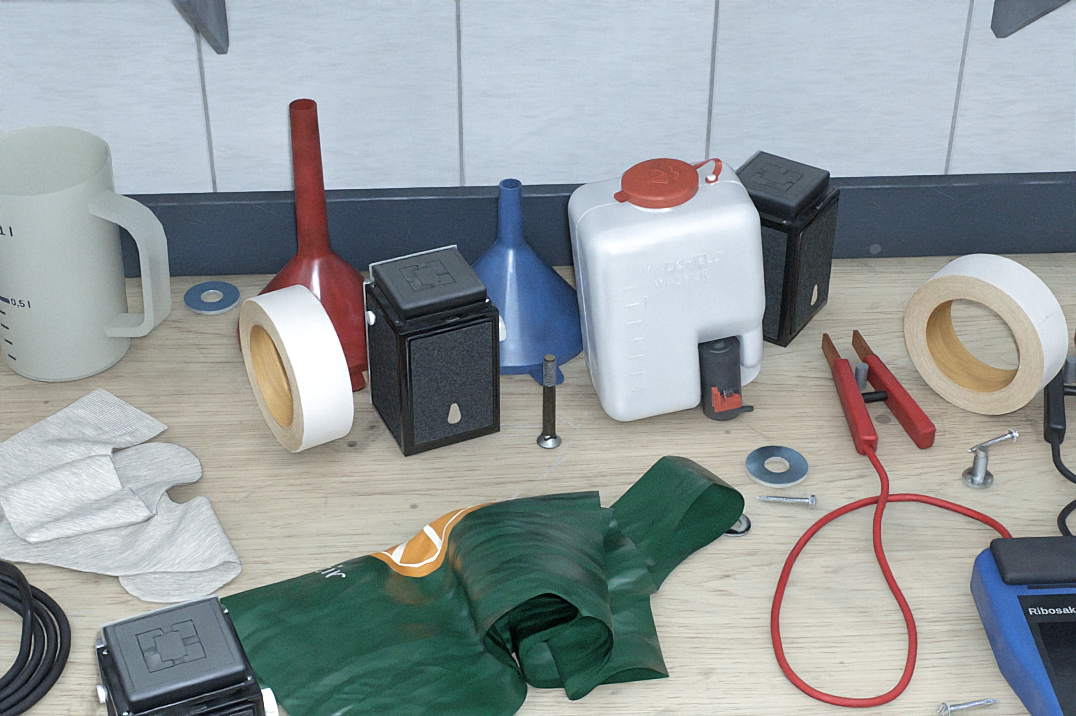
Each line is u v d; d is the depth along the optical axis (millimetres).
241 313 1334
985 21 1455
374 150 1490
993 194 1525
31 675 1148
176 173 1491
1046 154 1528
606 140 1497
